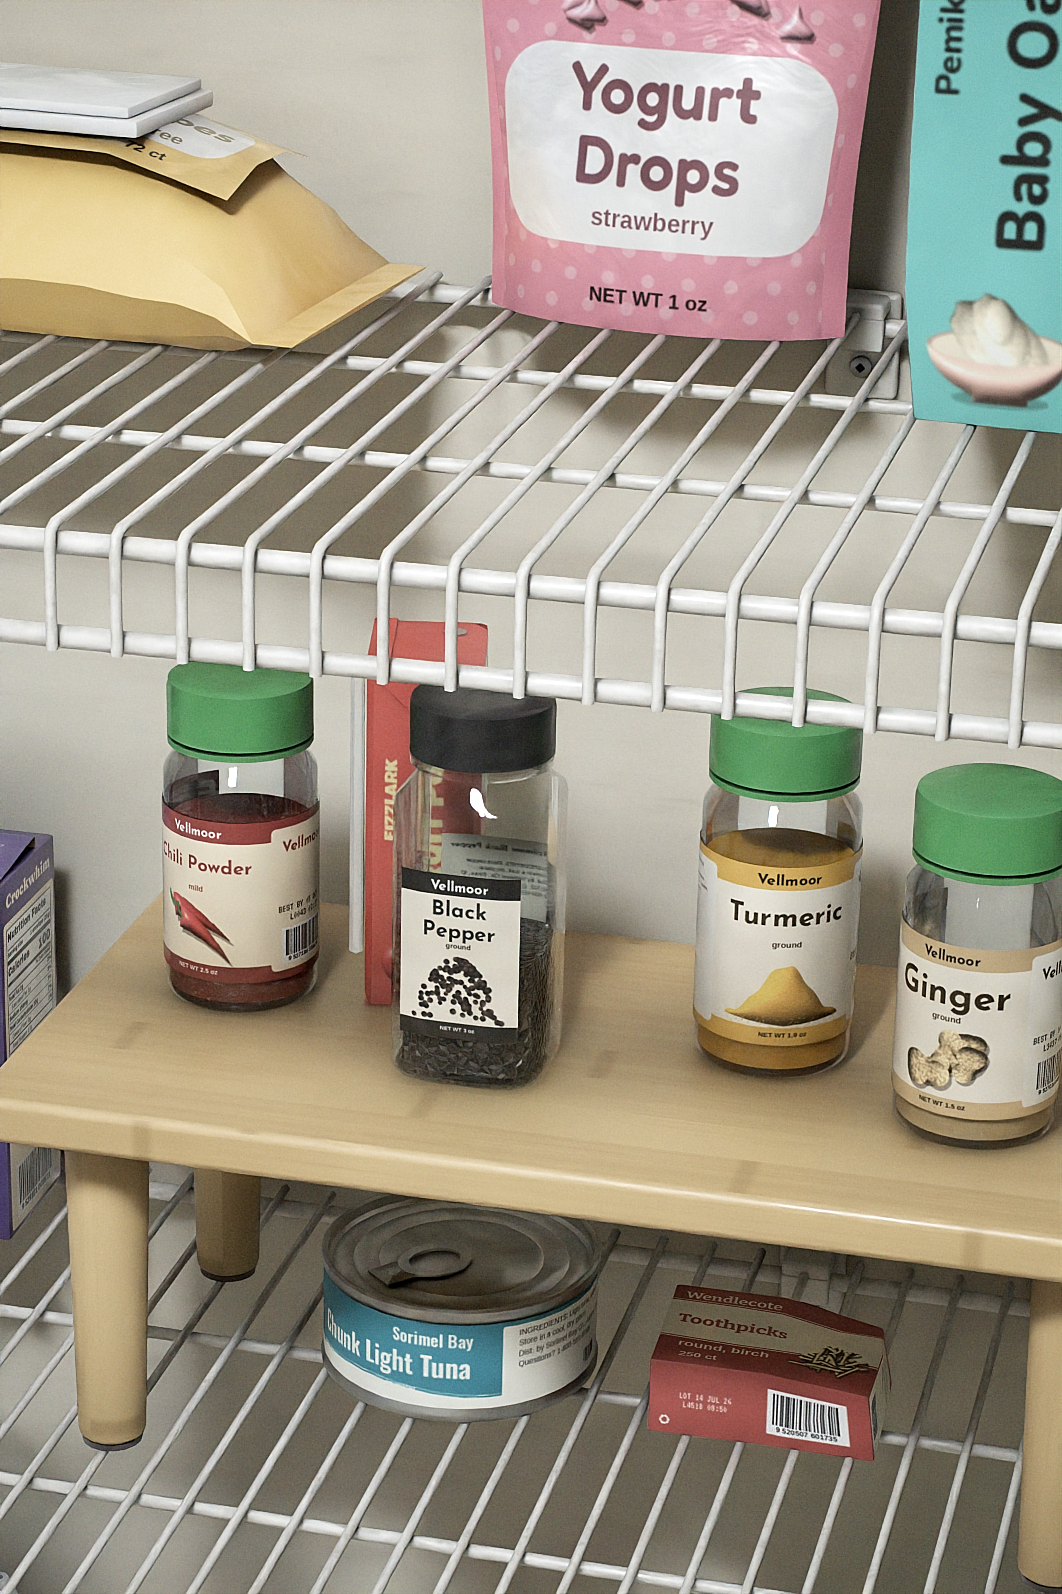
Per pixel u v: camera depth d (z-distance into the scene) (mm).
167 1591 1342
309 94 1139
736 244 1056
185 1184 1264
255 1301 1291
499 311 1148
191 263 1025
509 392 1156
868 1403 1098
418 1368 1114
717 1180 1004
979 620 836
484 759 1020
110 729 1230
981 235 960
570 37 1062
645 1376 1264
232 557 874
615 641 1176
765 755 1030
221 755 1071
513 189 1082
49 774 1241
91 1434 1097
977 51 944
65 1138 1040
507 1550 1058
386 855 1090
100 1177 1063
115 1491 1084
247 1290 1291
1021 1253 981
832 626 844
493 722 1016
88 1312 1081
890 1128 1037
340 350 1043
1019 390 973
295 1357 1165
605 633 1176
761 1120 1040
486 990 1040
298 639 1202
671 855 1196
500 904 1030
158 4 1141
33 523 1211
